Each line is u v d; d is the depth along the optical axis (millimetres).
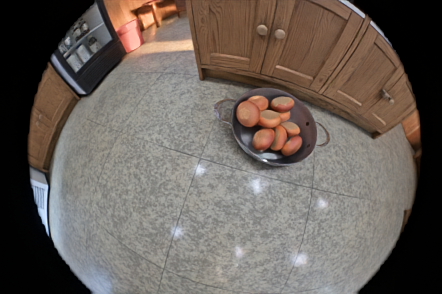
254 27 298
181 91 568
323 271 257
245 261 309
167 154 445
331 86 379
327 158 437
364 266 194
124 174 413
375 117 357
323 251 297
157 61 701
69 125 528
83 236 279
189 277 281
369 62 194
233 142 463
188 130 483
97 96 608
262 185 404
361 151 447
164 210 370
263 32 277
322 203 371
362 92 316
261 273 288
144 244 319
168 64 674
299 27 244
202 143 462
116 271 246
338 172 413
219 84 583
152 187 399
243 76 548
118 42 625
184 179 412
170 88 579
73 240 247
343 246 288
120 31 582
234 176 416
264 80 532
